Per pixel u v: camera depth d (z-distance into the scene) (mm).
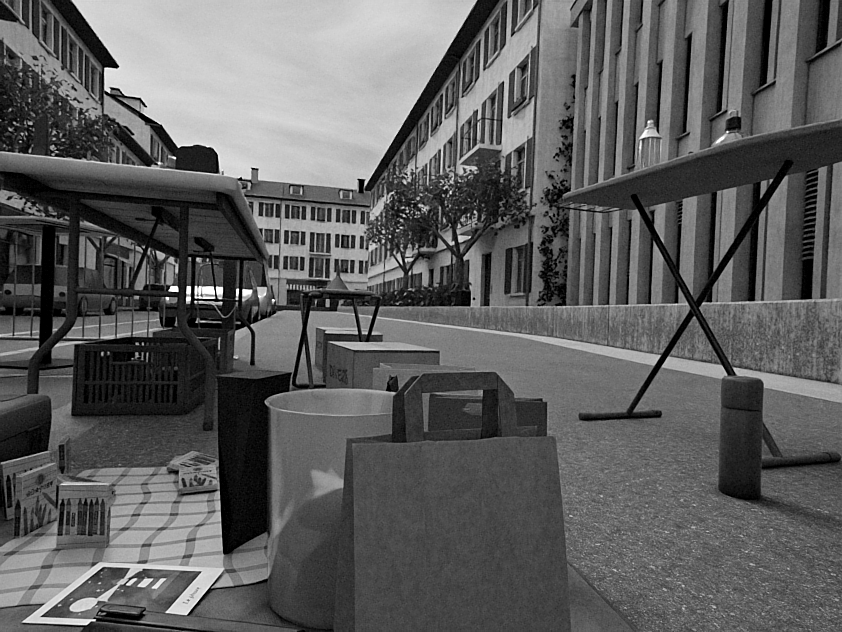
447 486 509
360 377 1693
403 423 540
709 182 1801
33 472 879
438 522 500
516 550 522
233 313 3718
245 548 838
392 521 487
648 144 1925
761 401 1184
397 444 502
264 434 846
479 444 528
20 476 861
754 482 1179
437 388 529
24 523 866
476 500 515
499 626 504
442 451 515
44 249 4071
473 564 504
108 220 2112
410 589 481
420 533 493
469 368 1135
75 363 1781
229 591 716
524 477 537
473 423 810
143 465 1243
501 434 541
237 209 1847
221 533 889
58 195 1520
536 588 522
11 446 997
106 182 1517
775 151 1465
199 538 870
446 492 508
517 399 847
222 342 2762
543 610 521
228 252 3387
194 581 727
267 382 831
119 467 1225
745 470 1179
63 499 827
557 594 529
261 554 818
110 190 1624
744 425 1180
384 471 494
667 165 1658
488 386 549
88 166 1392
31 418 1059
